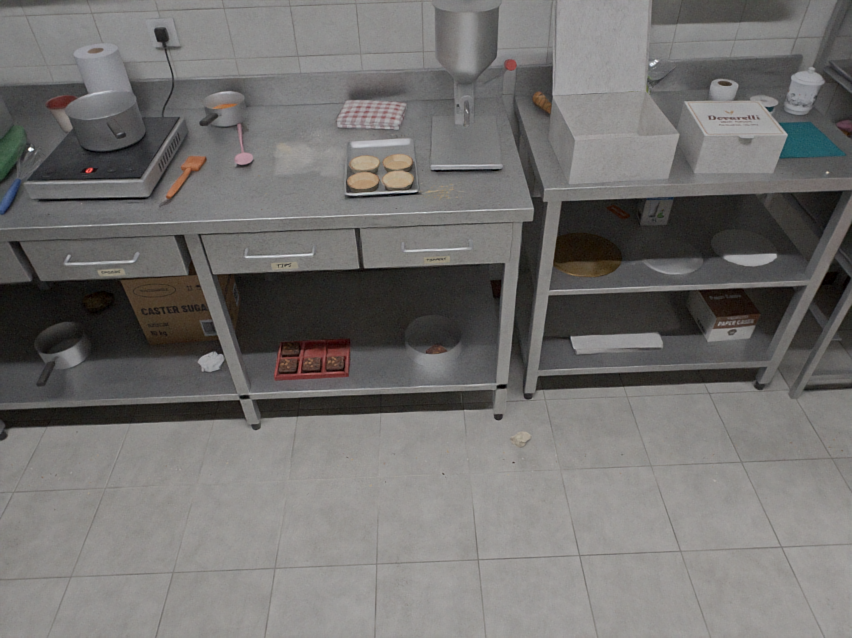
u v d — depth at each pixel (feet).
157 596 6.002
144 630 5.775
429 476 6.897
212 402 7.744
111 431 7.456
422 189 5.615
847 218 5.999
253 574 6.137
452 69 5.669
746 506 6.540
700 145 5.560
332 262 5.690
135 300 7.093
